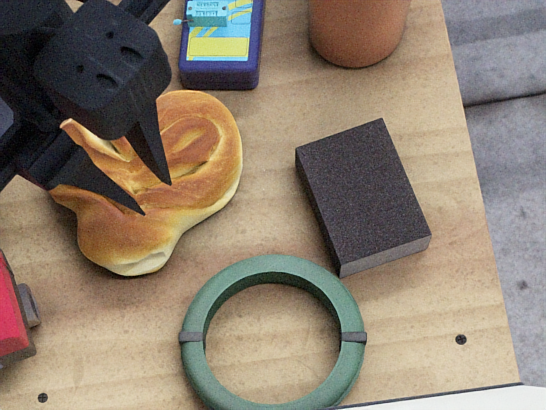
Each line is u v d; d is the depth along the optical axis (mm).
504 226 1539
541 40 1606
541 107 1578
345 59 689
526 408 473
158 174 533
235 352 663
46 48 396
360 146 656
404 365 643
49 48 396
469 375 634
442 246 659
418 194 670
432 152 676
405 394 638
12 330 575
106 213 655
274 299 668
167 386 664
